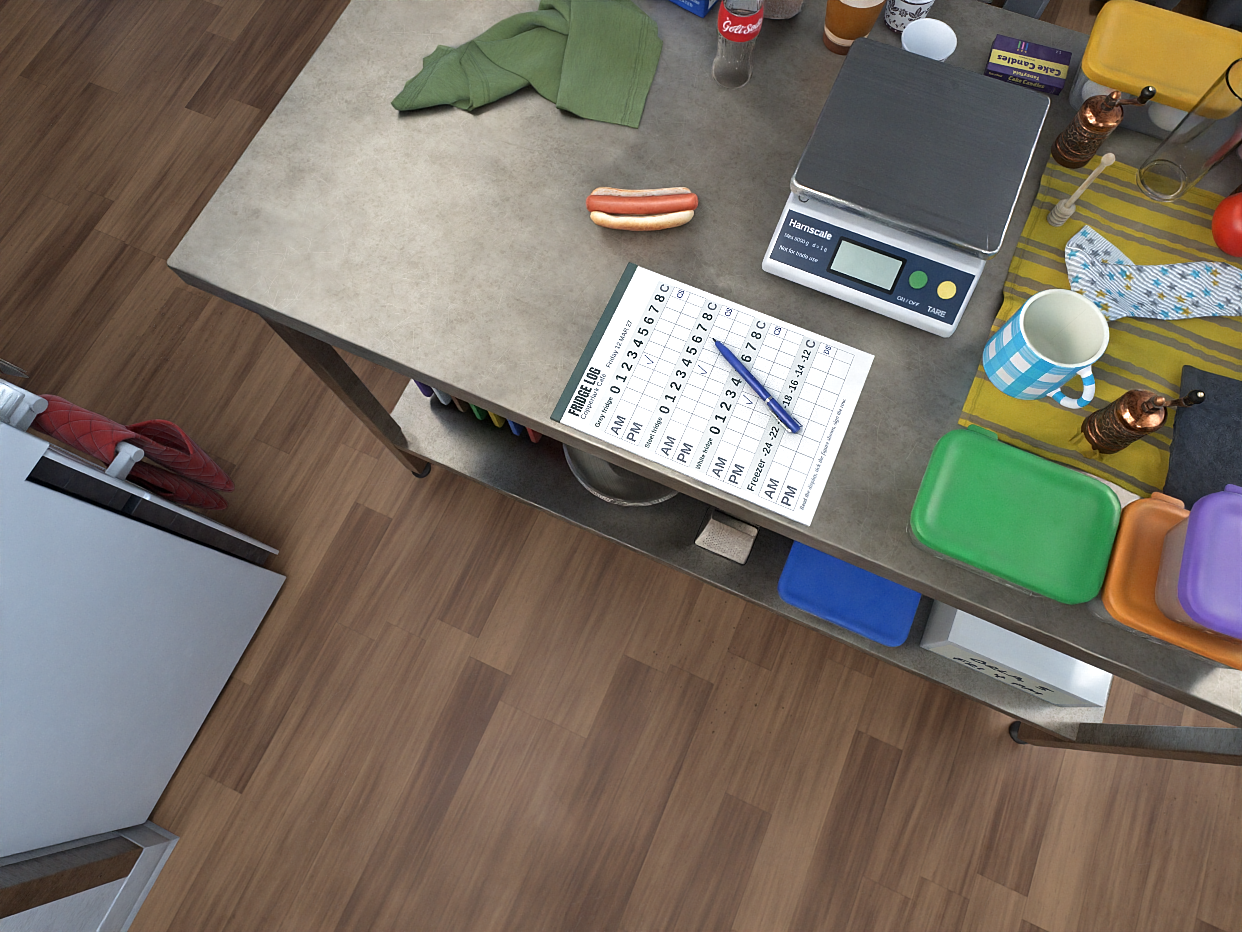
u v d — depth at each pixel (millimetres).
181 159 2046
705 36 987
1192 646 677
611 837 1521
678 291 869
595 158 933
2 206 2013
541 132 946
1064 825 1509
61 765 1221
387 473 1764
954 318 820
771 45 980
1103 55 879
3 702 1058
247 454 1786
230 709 1612
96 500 1094
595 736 1579
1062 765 1542
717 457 808
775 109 949
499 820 1535
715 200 911
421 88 949
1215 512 644
